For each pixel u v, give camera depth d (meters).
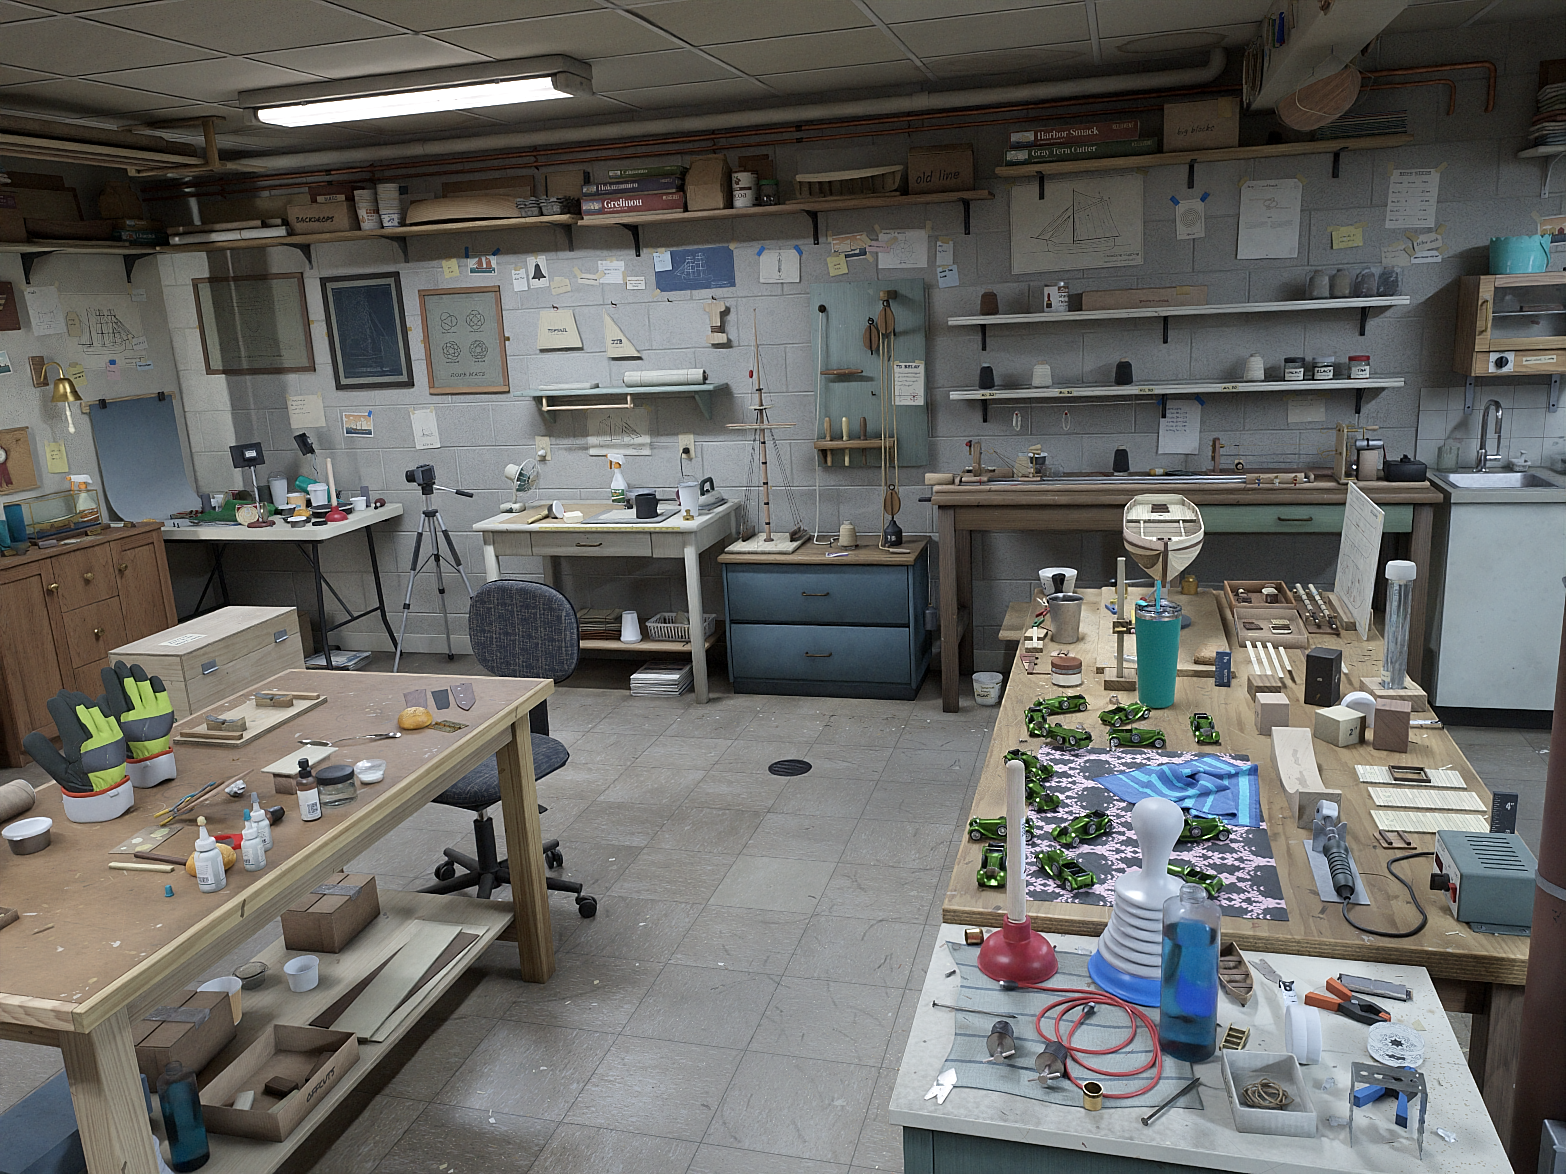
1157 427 4.762
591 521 4.887
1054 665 2.510
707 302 5.135
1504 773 3.878
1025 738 2.241
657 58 3.947
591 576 5.601
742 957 3.048
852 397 5.029
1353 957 1.513
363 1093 2.597
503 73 3.834
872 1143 2.359
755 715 4.795
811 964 2.999
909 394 4.961
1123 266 4.653
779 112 4.768
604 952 3.107
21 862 2.045
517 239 5.299
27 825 2.095
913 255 4.855
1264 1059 1.298
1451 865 1.564
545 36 3.527
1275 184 4.439
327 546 5.957
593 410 5.392
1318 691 2.316
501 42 3.574
